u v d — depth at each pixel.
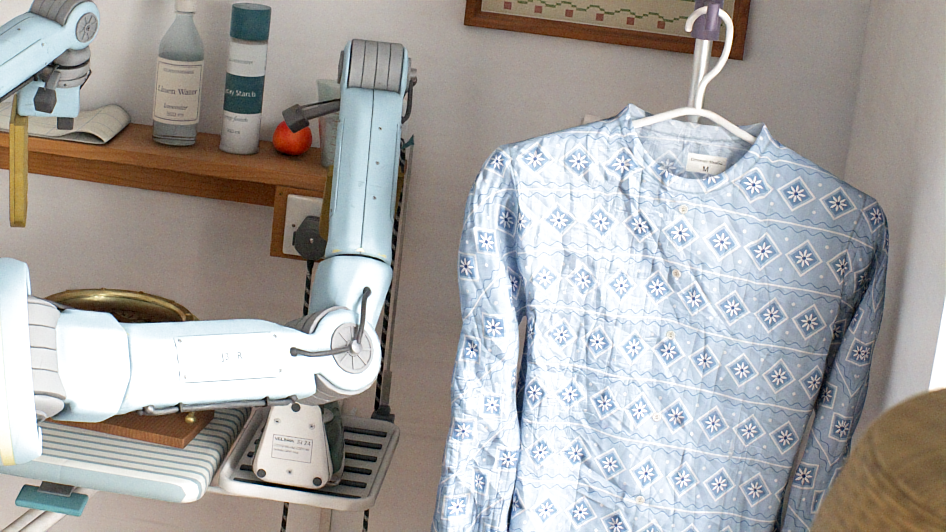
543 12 2.982
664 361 2.279
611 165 2.226
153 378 2.141
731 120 2.989
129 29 3.063
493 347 2.274
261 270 3.113
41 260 3.151
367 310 2.348
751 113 2.984
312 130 3.062
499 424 2.295
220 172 2.912
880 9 2.789
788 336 2.240
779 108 2.977
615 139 2.220
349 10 3.020
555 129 3.021
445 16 3.006
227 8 3.040
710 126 2.226
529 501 2.309
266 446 2.611
